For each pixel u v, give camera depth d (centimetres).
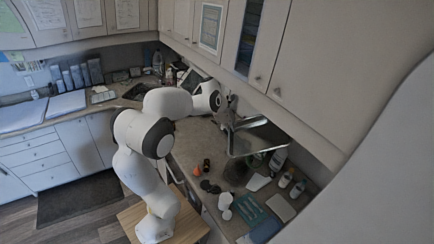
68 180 182.6
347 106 50.2
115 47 182.9
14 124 119.8
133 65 207.9
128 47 191.4
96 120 158.8
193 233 90.6
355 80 45.6
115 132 49.3
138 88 201.4
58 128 139.2
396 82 35.7
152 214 71.8
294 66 63.1
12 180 134.7
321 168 98.6
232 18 81.8
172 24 137.7
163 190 67.4
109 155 190.8
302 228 6.6
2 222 135.3
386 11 33.4
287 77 67.3
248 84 89.7
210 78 82.4
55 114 135.7
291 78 65.9
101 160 188.1
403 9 31.4
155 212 64.8
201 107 79.8
